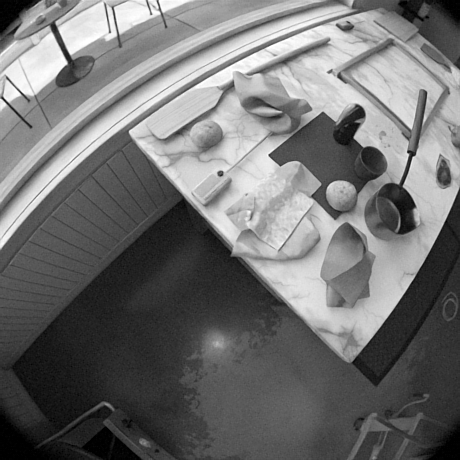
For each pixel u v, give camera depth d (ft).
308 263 1.852
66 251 3.136
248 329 4.298
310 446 3.651
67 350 3.966
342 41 2.617
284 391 4.000
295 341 4.262
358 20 2.863
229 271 4.554
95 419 3.119
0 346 2.933
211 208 1.932
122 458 2.882
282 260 1.851
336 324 1.738
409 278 1.844
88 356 3.980
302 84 2.318
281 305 3.578
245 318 4.347
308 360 4.170
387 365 4.096
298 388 4.019
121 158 2.770
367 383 4.034
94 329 4.136
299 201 1.925
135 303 4.323
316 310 1.763
